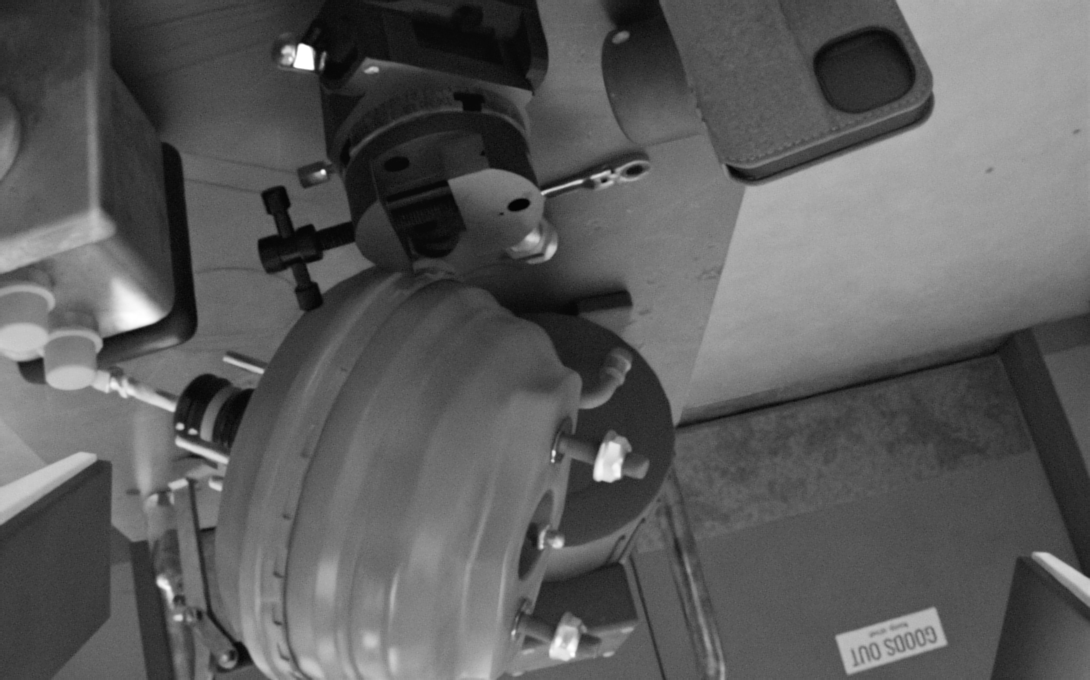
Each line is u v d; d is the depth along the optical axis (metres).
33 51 0.403
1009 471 3.366
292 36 0.463
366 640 0.488
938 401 3.453
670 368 0.947
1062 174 2.546
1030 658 0.120
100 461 0.124
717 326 2.841
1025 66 2.098
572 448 0.531
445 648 0.518
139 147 0.466
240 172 0.576
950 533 3.283
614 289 0.797
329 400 0.475
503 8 0.497
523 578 0.553
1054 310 3.349
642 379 0.729
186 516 0.859
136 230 0.439
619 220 0.715
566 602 0.732
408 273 0.533
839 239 2.575
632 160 0.648
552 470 0.542
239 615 0.500
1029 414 3.415
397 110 0.473
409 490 0.471
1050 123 2.319
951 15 1.901
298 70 0.471
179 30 0.475
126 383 0.605
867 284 2.835
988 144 2.341
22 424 0.757
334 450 0.472
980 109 2.206
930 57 2.004
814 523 3.289
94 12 0.409
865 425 3.415
